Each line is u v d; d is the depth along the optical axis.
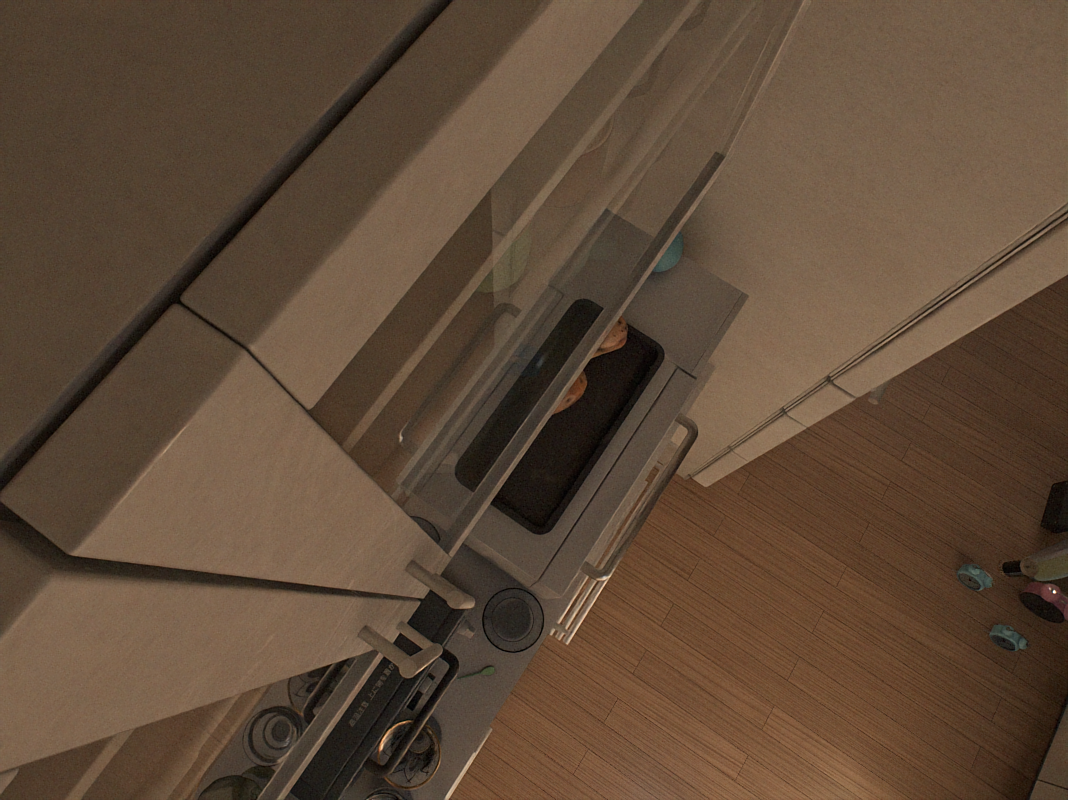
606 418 0.924
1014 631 1.973
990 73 0.623
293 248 0.137
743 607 2.058
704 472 1.969
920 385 2.286
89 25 0.148
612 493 0.901
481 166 0.178
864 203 0.832
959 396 2.281
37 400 0.124
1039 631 2.076
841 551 2.118
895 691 2.010
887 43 0.656
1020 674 2.039
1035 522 2.171
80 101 0.142
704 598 2.060
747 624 2.045
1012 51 0.597
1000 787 1.949
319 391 0.170
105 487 0.122
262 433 0.156
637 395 0.916
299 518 0.212
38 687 0.134
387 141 0.145
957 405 2.271
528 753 1.920
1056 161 0.653
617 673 1.990
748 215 0.971
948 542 2.141
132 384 0.128
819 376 1.205
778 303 1.100
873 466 2.200
